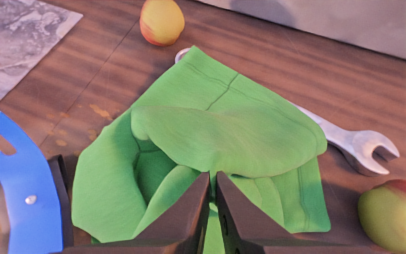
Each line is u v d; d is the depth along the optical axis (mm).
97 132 240
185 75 256
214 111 239
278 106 237
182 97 254
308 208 208
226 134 148
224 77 259
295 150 183
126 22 320
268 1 304
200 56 254
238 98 251
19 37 294
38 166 200
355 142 233
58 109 251
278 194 199
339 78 292
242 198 90
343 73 296
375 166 222
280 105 238
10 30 299
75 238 194
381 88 287
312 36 325
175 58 293
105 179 160
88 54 289
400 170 237
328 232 206
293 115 228
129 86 270
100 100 259
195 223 80
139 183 180
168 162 180
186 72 255
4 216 184
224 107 245
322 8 287
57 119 245
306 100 273
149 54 294
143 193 173
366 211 186
